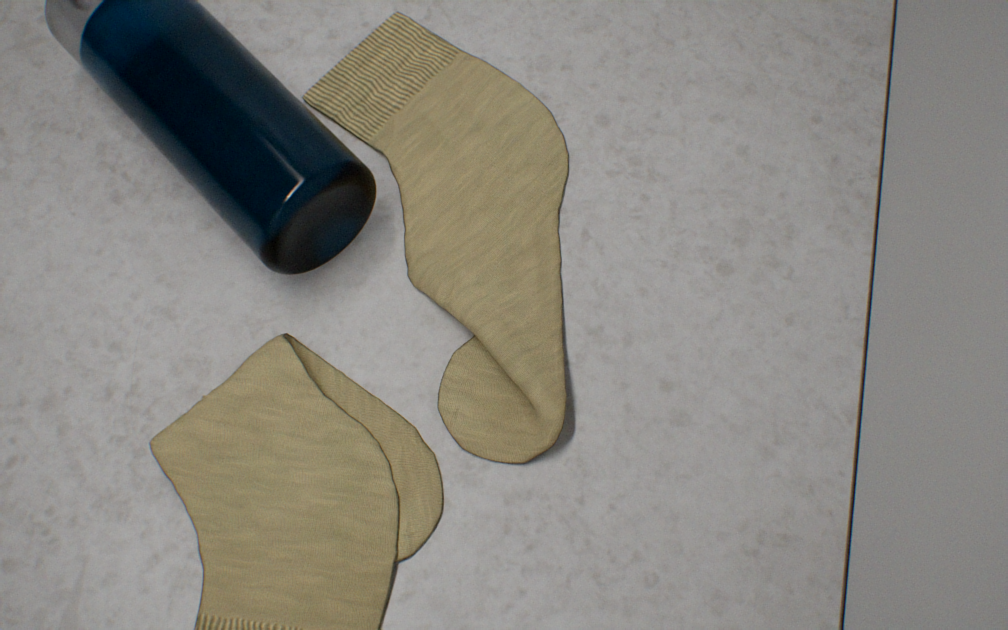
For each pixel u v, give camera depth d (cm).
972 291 34.6
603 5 57.7
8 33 57.6
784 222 51.8
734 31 56.8
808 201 52.3
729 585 44.5
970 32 40.9
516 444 46.9
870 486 43.4
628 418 47.7
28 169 53.9
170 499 46.5
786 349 49.0
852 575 43.7
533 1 57.9
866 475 44.5
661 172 53.1
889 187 50.5
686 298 50.2
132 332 49.9
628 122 54.5
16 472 47.1
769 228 51.7
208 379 48.8
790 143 53.7
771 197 52.4
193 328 49.9
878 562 40.0
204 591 44.6
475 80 55.3
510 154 53.5
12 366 49.3
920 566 34.7
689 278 50.6
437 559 45.2
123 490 46.7
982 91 37.8
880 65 55.7
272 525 45.4
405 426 47.5
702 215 52.1
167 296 50.7
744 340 49.2
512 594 44.5
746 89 55.2
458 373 48.5
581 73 55.8
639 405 47.9
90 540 45.8
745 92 55.1
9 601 44.7
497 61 56.3
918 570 34.9
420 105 54.6
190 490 46.1
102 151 54.3
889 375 43.7
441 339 49.5
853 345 49.0
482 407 47.8
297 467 46.5
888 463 41.2
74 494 46.6
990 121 36.1
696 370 48.6
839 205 52.2
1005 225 32.5
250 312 50.2
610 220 52.0
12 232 52.3
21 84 56.2
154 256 51.6
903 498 38.2
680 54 56.2
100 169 53.8
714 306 50.0
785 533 45.4
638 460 46.8
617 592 44.4
